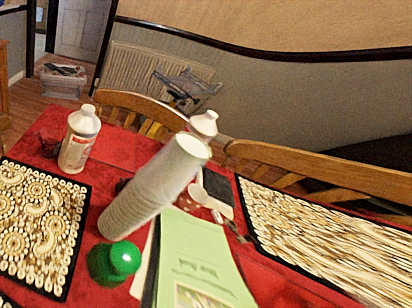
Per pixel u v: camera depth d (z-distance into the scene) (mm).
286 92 1082
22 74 2644
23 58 2516
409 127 988
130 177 523
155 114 720
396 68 899
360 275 321
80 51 3088
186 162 209
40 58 3248
